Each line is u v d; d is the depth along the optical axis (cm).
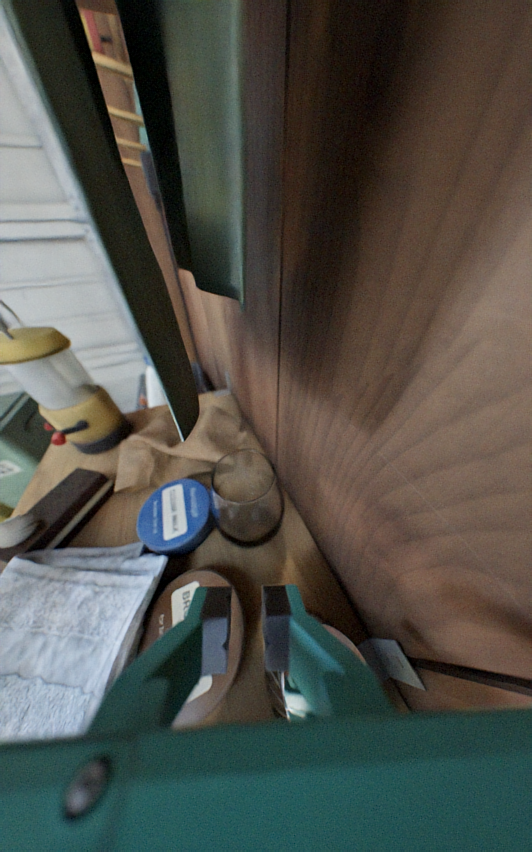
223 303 32.2
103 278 94.9
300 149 9.8
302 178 10.2
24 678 15.3
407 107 5.9
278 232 13.4
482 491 6.9
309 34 7.8
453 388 6.8
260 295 18.8
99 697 13.0
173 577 22.1
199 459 33.3
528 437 5.5
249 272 19.5
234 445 34.9
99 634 16.5
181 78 5.3
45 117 65.0
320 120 8.4
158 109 8.7
